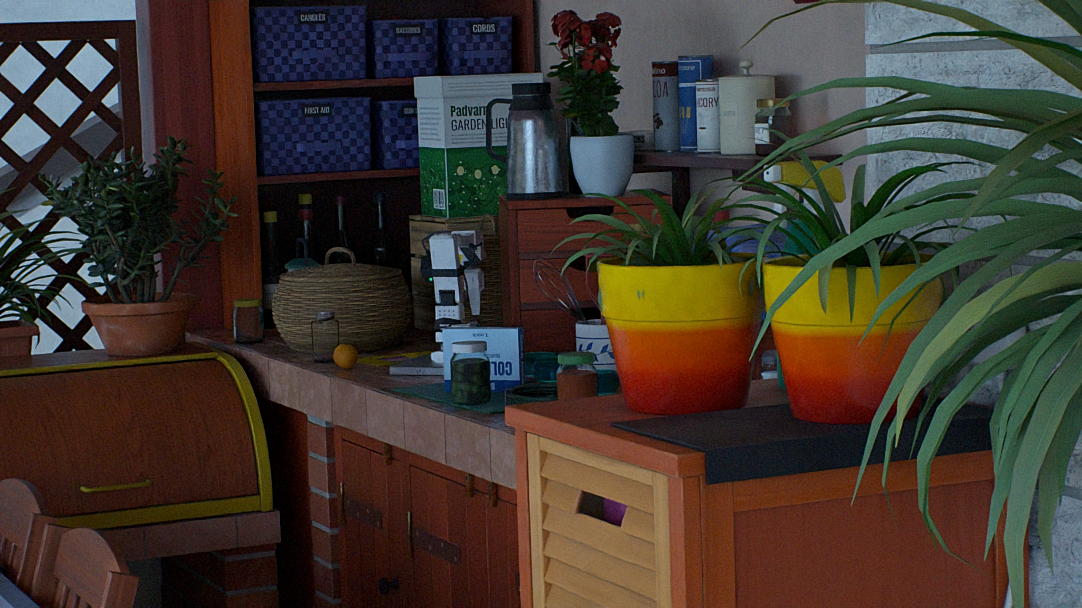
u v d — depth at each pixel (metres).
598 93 4.704
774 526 2.195
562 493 2.401
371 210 5.801
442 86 5.228
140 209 5.028
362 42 5.468
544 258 4.744
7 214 5.296
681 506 2.146
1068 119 1.767
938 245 2.316
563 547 2.408
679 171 4.993
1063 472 1.860
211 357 5.126
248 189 5.371
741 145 4.526
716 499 2.160
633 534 2.247
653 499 2.211
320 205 5.743
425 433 4.195
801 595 2.214
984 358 2.328
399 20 5.501
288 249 5.716
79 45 5.474
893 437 2.066
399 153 5.533
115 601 3.485
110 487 4.761
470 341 4.187
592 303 4.761
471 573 4.165
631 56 5.213
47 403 4.839
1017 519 1.827
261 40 5.359
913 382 2.019
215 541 4.887
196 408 4.935
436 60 5.557
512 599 4.003
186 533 4.858
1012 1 2.294
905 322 2.220
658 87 4.822
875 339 2.218
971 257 2.045
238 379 5.018
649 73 5.140
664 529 2.183
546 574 2.446
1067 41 2.234
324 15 5.414
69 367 4.991
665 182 5.110
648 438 2.231
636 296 2.346
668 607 2.187
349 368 4.770
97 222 4.905
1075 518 2.268
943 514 2.277
